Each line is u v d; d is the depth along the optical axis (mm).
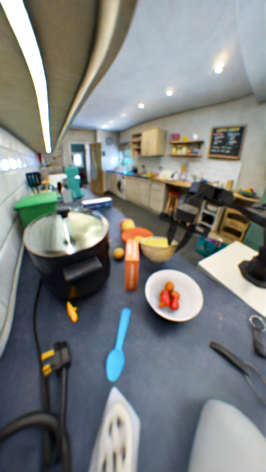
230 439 116
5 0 131
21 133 616
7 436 138
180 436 145
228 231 2222
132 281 347
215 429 124
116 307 317
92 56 166
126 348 228
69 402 157
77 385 169
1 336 207
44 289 344
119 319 288
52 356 198
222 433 120
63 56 174
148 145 3101
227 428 121
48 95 281
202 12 786
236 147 1809
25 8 133
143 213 3304
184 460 138
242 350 211
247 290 474
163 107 2328
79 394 162
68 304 302
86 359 202
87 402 157
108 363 195
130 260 312
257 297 437
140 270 443
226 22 833
